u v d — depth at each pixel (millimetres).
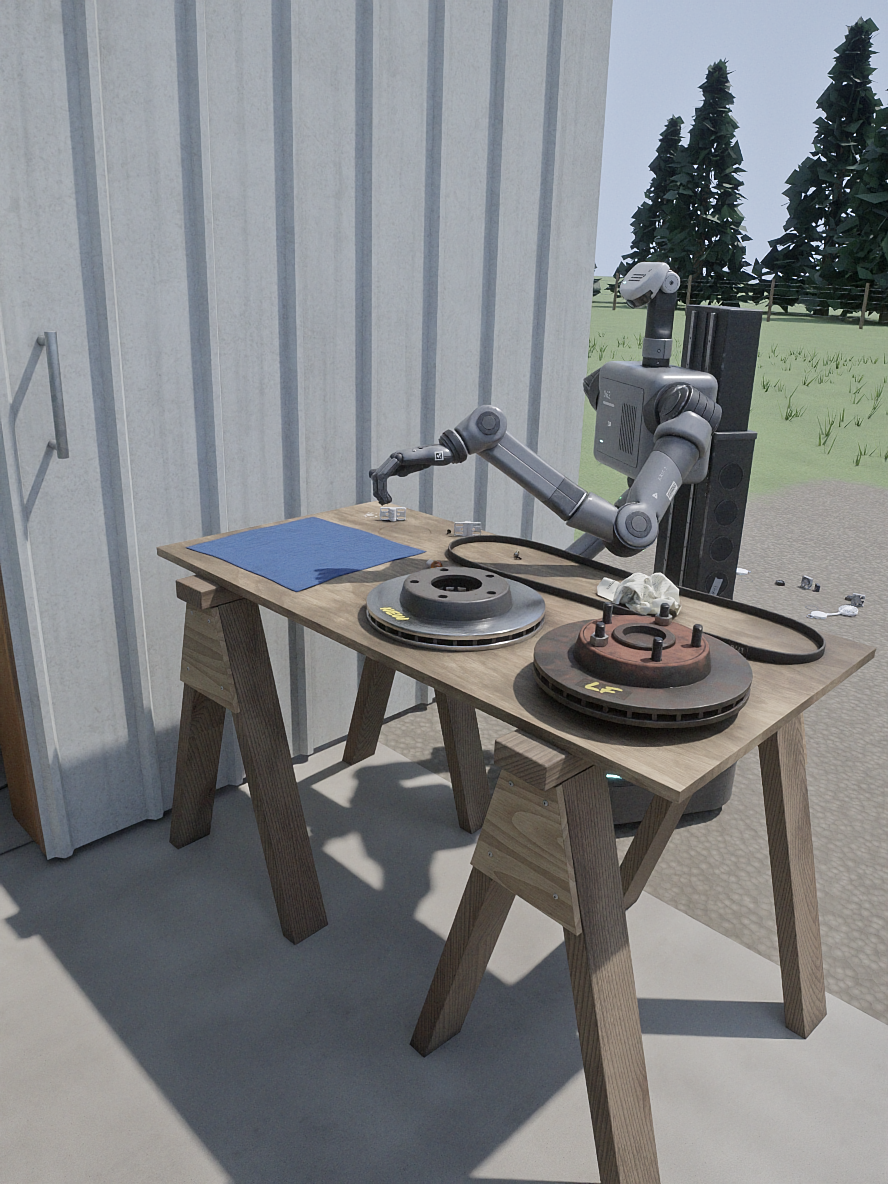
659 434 1772
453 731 2107
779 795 1507
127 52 1627
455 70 2188
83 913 1836
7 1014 1572
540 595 1521
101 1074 1462
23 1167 1294
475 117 2275
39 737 1864
